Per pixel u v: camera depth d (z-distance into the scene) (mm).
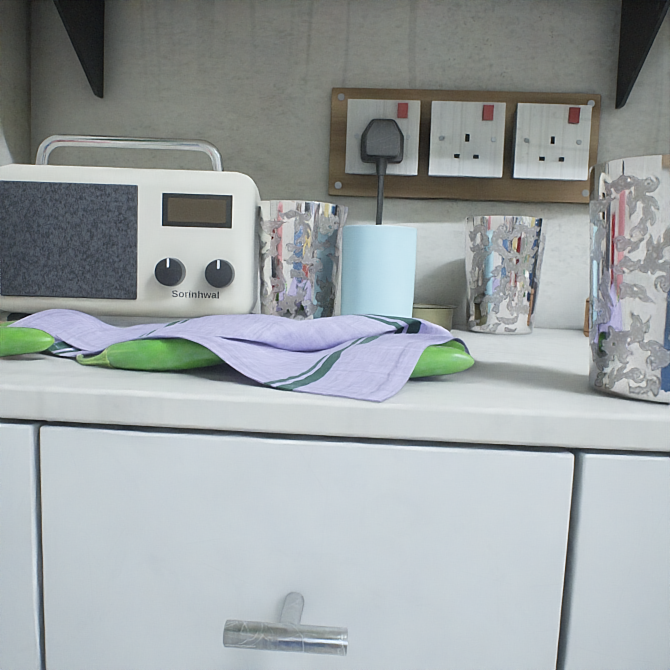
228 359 346
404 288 575
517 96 754
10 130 761
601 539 305
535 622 312
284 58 778
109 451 316
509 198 767
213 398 311
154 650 326
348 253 578
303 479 312
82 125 802
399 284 571
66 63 795
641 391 328
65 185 591
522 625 312
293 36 775
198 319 494
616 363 337
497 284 673
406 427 306
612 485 302
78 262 599
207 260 606
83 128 802
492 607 312
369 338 425
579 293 784
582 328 788
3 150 749
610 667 312
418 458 307
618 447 301
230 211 602
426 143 766
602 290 344
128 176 598
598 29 752
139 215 599
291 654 321
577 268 782
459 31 762
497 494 306
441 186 770
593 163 756
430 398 321
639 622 308
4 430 319
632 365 330
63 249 597
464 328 747
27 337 389
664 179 309
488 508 307
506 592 311
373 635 317
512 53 761
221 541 317
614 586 307
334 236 614
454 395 331
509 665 315
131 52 789
